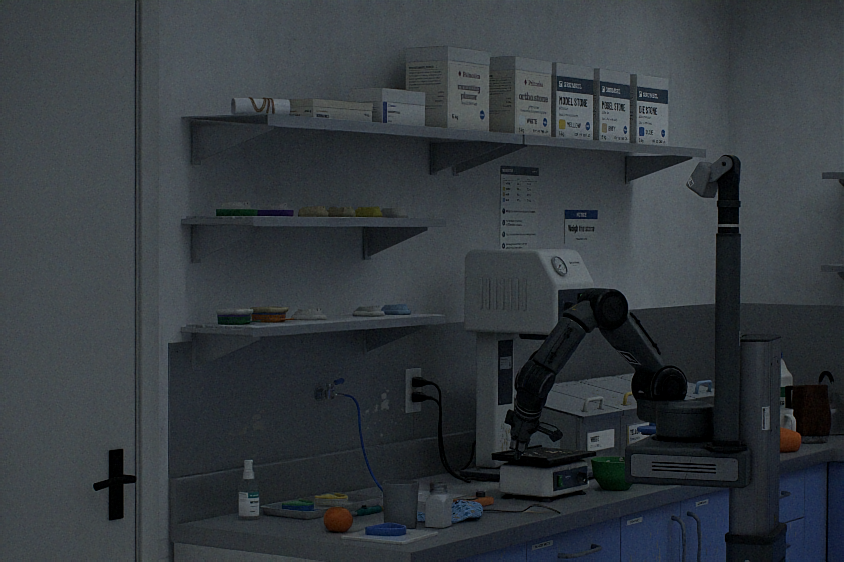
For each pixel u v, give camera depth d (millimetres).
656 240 6193
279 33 4546
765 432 4089
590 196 5823
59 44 3945
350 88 4788
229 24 4393
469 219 5258
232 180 4413
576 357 5762
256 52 4476
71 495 4001
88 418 4039
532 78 5157
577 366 5768
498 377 5050
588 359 5824
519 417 4247
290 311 4604
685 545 4907
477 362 5069
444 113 4811
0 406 3829
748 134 6590
